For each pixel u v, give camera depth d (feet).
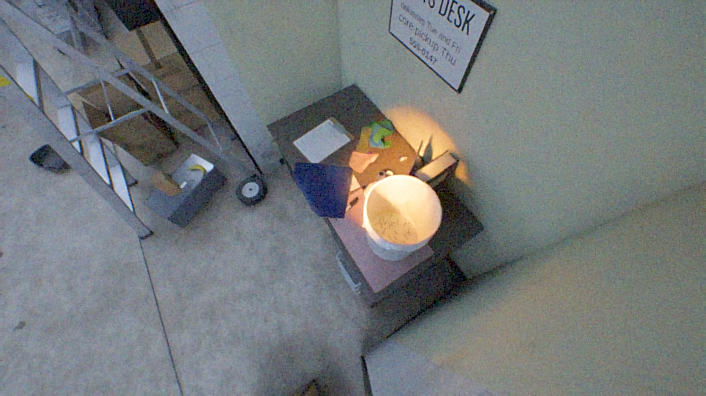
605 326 1.132
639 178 2.328
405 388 2.049
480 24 2.838
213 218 7.490
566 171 2.871
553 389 0.985
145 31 7.444
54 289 6.777
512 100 3.004
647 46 1.893
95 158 6.107
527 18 2.463
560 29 2.286
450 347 2.266
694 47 1.716
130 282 6.791
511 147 3.335
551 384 1.017
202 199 7.468
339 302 6.423
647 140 2.152
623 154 2.342
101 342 6.212
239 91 5.509
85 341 6.232
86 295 6.687
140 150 7.866
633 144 2.245
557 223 3.305
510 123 3.175
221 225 7.390
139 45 7.180
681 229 1.502
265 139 6.969
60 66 10.560
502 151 3.489
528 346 1.405
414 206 4.239
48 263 7.078
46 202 7.889
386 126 5.514
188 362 5.978
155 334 6.249
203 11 4.133
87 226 7.509
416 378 2.098
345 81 6.703
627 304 1.175
